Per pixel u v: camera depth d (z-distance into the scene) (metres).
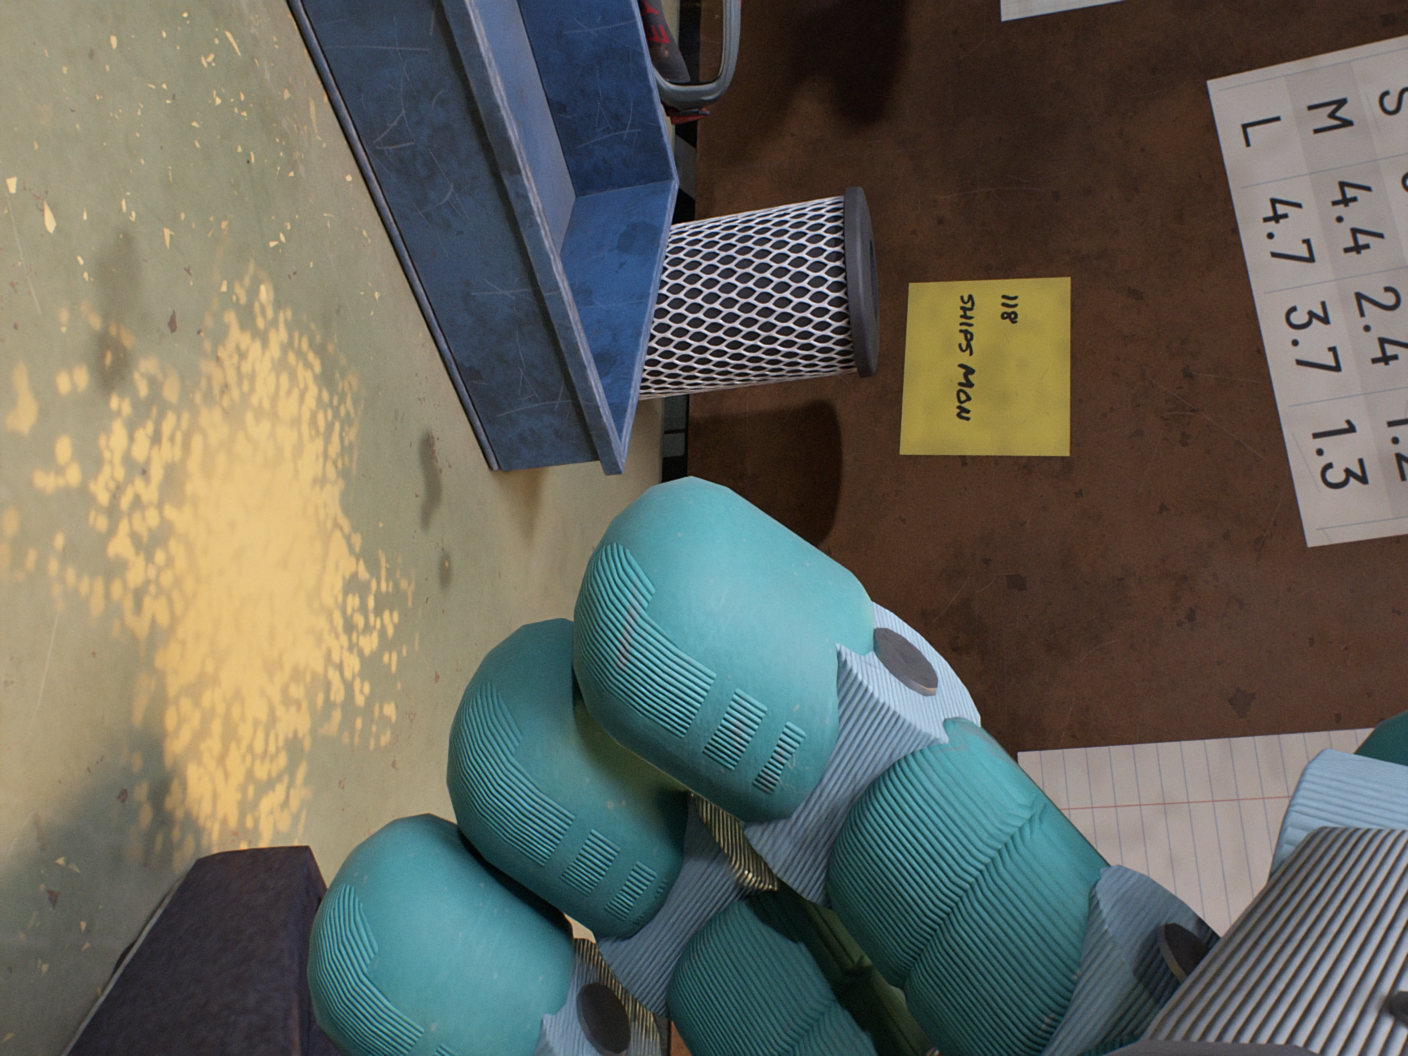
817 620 0.073
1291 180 0.496
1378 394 0.456
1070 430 0.490
